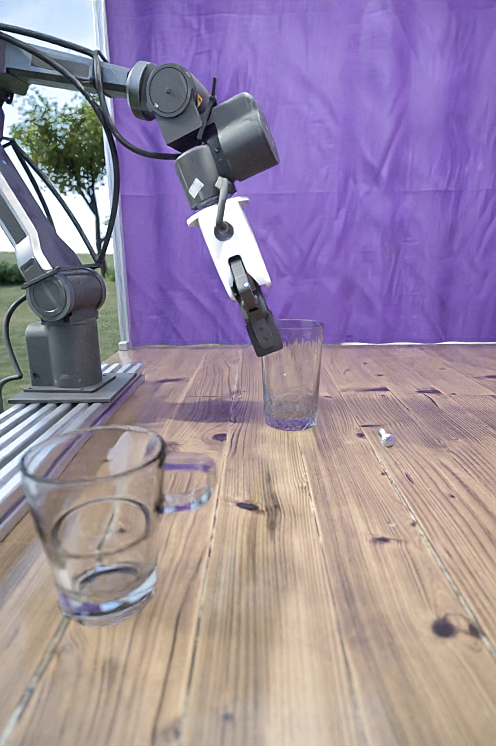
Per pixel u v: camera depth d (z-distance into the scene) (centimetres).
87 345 59.5
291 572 30.7
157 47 92.6
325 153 97.7
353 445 50.8
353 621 26.6
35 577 30.6
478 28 92.1
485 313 105.2
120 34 92.5
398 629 26.0
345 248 102.8
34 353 59.6
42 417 53.0
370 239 101.9
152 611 27.5
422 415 59.8
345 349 101.1
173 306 105.8
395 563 31.5
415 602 28.0
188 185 50.3
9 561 32.2
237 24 92.3
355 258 104.0
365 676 23.1
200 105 50.0
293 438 52.9
